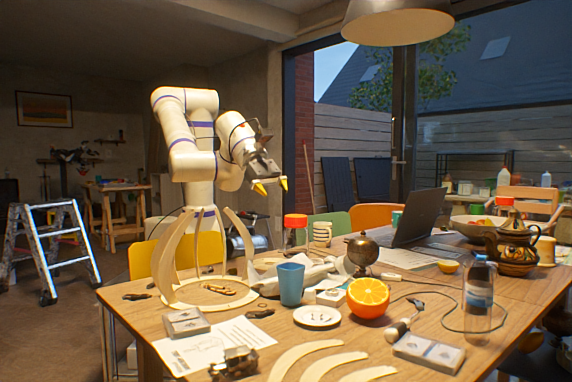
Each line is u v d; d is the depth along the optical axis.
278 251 1.441
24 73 5.794
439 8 0.998
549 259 1.228
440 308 0.899
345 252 1.443
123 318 0.847
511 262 1.107
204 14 3.158
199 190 1.677
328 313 0.857
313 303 0.937
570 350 1.251
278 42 3.998
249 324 0.816
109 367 1.617
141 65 5.835
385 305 0.808
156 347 0.713
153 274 0.967
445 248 1.494
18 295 2.969
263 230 5.203
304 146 4.491
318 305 0.891
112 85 6.693
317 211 4.792
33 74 5.874
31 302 2.825
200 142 1.638
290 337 0.758
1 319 2.522
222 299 0.963
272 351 0.702
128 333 2.334
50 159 6.130
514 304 0.918
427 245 1.549
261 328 0.798
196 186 1.672
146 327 0.800
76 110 6.332
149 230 1.631
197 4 3.036
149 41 4.631
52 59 5.422
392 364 0.655
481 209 1.986
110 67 5.940
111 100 6.703
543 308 0.892
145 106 6.983
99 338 2.265
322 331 0.784
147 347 0.741
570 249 1.459
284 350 0.706
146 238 1.649
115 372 1.648
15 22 3.938
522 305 0.911
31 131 5.919
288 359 0.668
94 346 2.167
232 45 4.834
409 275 1.155
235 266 1.259
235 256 3.491
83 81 6.368
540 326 1.850
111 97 6.699
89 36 4.412
